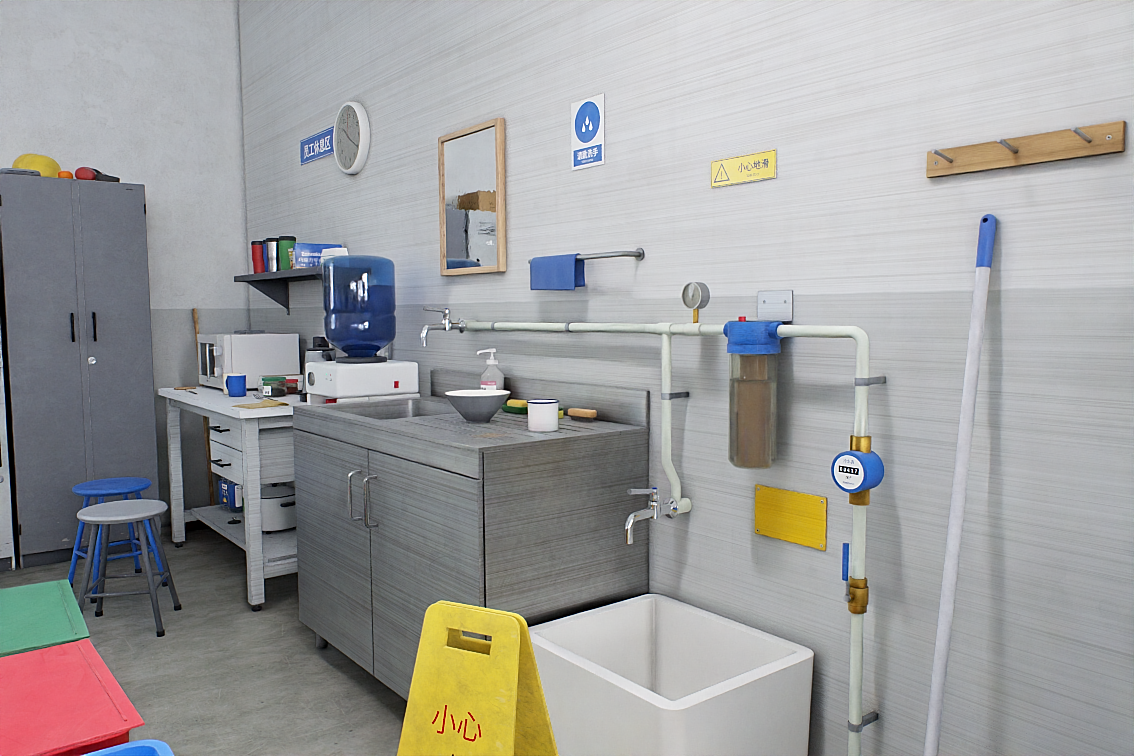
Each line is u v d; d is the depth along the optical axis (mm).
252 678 2758
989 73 1576
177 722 2464
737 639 2074
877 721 1836
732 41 2046
